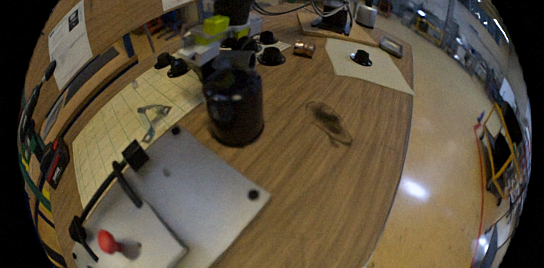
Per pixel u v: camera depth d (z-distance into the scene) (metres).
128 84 0.361
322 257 0.169
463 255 0.618
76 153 0.223
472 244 0.635
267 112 0.295
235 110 0.202
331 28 0.510
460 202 0.977
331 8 0.497
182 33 1.616
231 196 0.189
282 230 0.189
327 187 0.221
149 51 2.509
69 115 0.334
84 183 0.189
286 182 0.225
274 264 0.165
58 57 0.121
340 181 0.226
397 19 5.895
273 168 0.236
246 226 0.174
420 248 0.826
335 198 0.212
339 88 0.343
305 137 0.267
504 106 0.699
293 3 0.853
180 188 0.190
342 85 0.350
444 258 0.700
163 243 0.133
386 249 0.875
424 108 1.737
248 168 0.235
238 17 0.229
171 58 0.414
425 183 1.145
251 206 0.183
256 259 0.168
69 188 0.171
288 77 0.357
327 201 0.210
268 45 0.447
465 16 3.154
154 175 0.197
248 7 0.225
